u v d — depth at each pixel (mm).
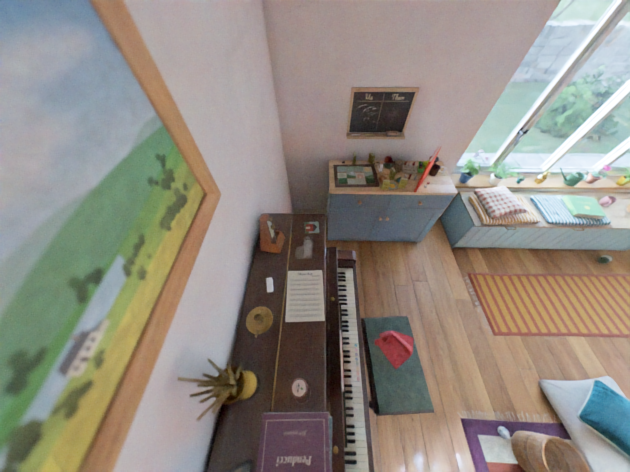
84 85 319
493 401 1724
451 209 2551
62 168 293
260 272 1075
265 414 753
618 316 2087
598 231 2207
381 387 1344
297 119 1822
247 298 1001
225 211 814
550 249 2517
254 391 745
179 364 563
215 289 747
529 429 1627
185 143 527
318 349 880
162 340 454
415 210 2061
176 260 516
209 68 686
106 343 357
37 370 272
